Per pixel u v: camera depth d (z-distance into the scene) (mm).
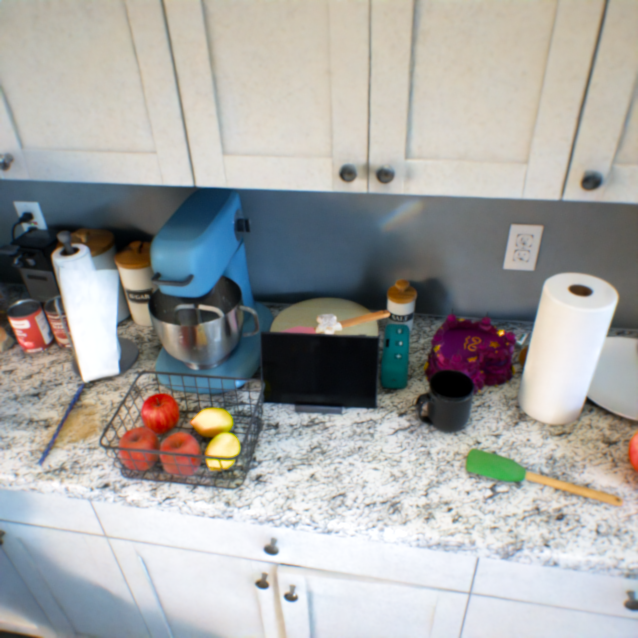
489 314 1426
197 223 1149
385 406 1204
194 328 1144
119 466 1105
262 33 840
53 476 1092
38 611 1537
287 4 811
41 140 1015
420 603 1141
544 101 816
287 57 854
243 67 874
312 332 1287
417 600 1136
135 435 1073
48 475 1094
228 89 899
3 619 1634
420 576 1091
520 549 932
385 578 1118
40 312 1368
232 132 939
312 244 1402
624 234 1241
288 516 1000
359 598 1178
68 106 967
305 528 1007
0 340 1397
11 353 1405
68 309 1216
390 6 782
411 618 1197
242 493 1042
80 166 1022
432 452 1099
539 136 846
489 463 1056
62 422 1194
